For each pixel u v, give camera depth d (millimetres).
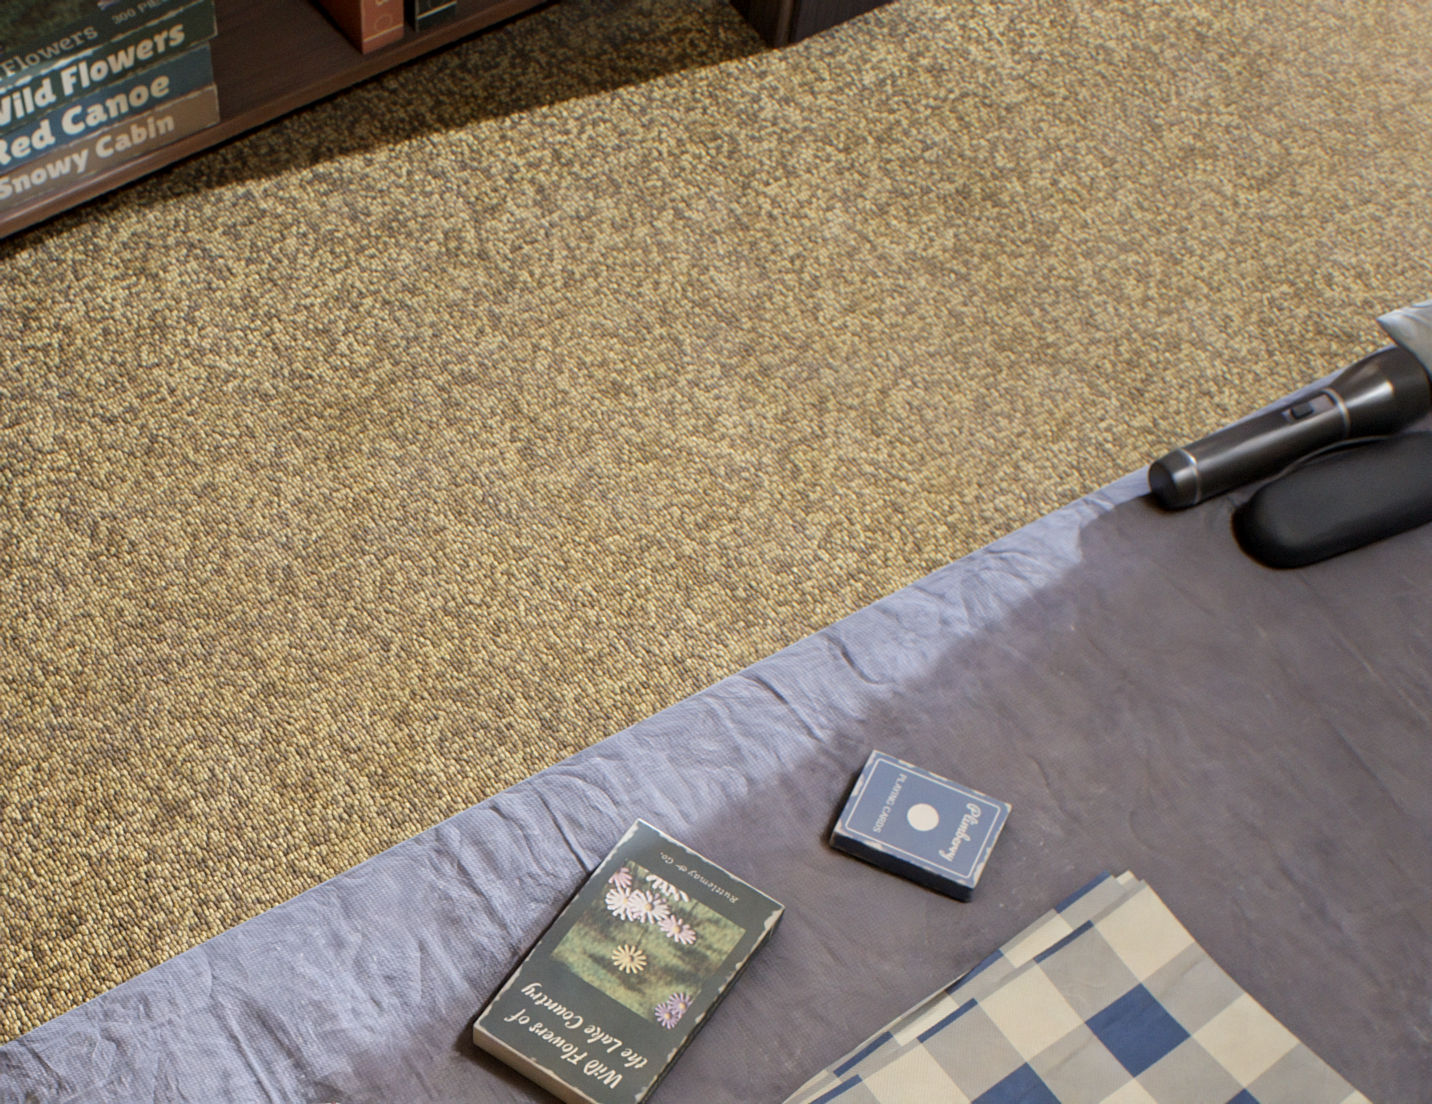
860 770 1440
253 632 2165
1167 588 1479
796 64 2431
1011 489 2197
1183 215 2327
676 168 2377
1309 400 1489
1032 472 2204
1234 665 1454
